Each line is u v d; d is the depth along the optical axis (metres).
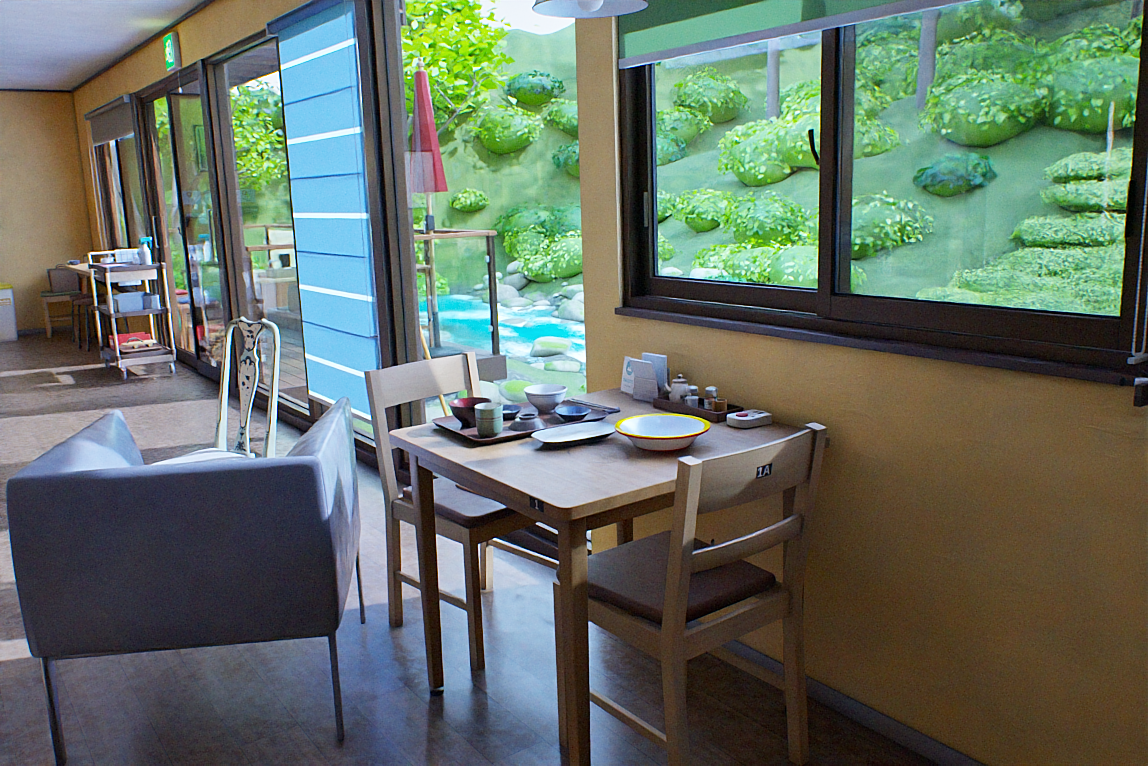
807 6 2.130
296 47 4.654
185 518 2.119
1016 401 1.858
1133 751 1.765
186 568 2.138
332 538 2.190
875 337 2.132
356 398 4.648
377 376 2.773
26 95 9.564
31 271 9.812
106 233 9.491
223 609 2.170
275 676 2.617
